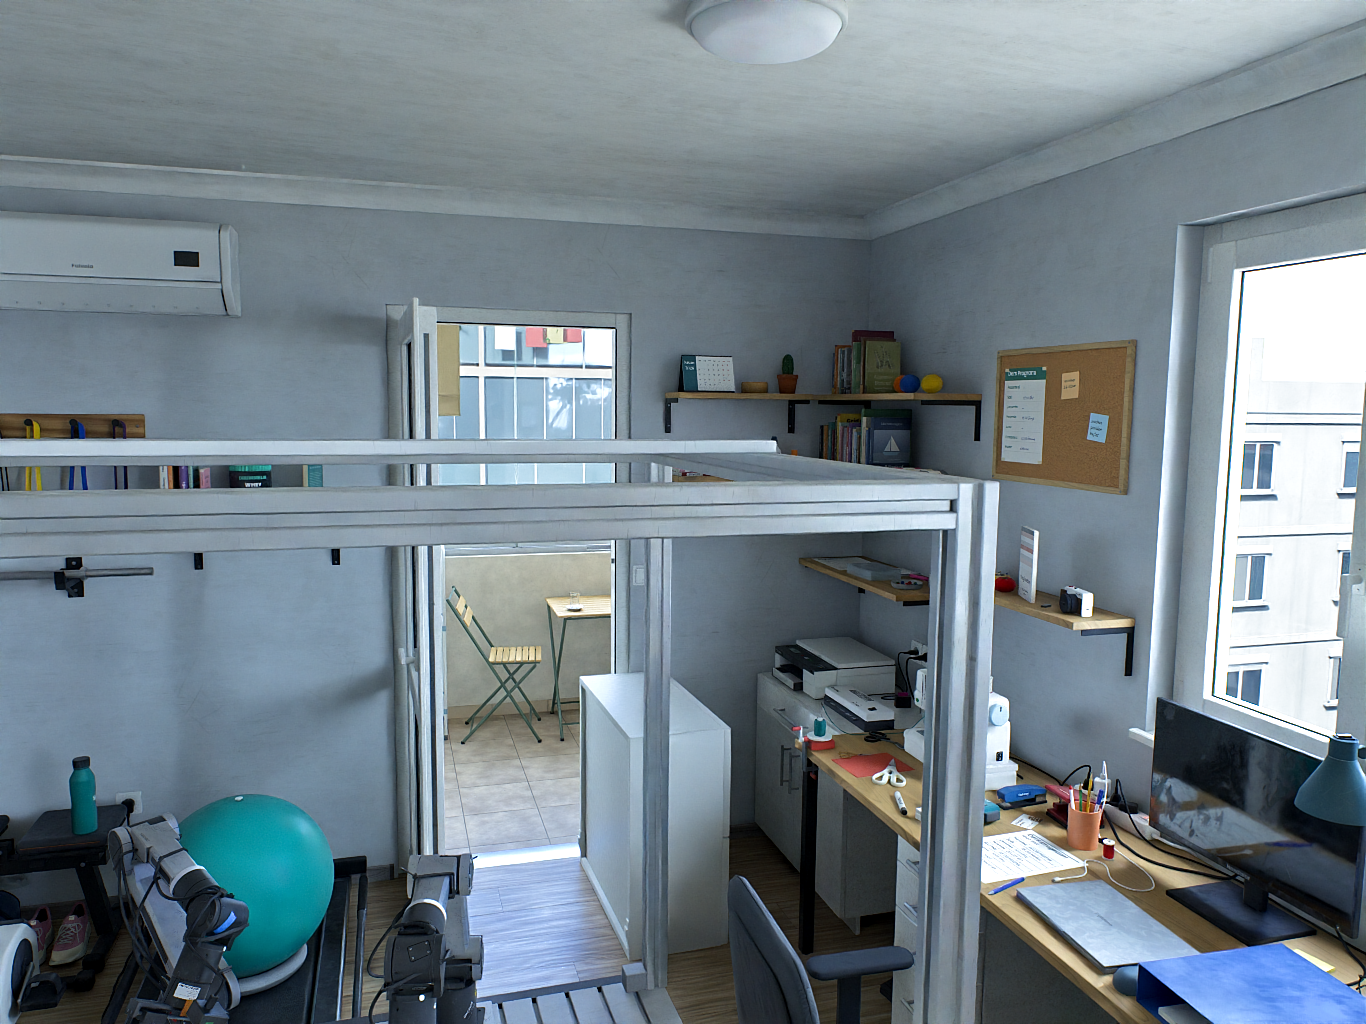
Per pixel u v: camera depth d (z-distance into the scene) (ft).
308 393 11.730
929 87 7.884
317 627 12.048
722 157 10.182
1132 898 7.346
